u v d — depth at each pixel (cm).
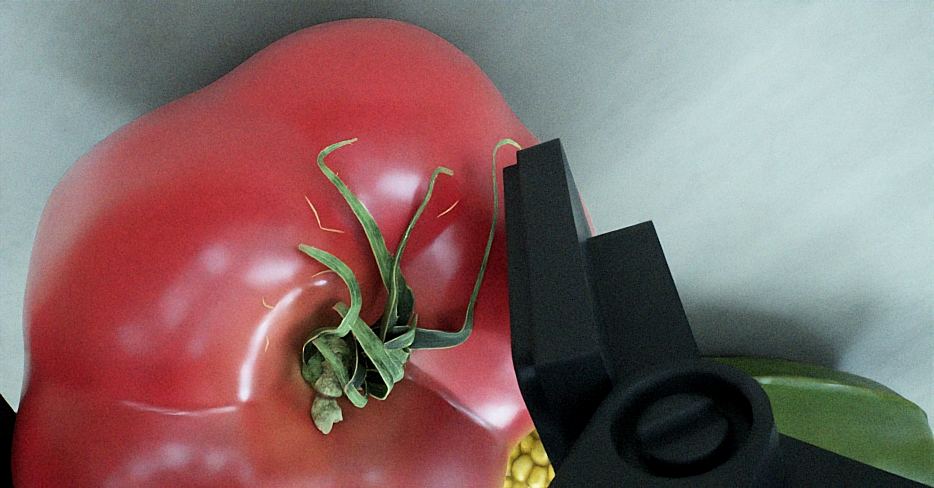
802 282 21.7
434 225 10.0
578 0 14.2
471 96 10.8
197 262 8.7
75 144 14.7
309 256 9.0
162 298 8.7
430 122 10.1
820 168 18.4
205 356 8.7
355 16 13.7
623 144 16.9
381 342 9.2
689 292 21.2
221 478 8.6
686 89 16.1
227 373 8.8
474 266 10.0
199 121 10.1
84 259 9.2
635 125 16.6
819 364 25.1
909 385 27.3
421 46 11.0
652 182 17.9
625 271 8.0
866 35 15.8
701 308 21.8
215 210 8.9
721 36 15.3
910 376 26.8
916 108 17.5
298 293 9.0
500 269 10.1
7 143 14.5
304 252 9.0
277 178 9.2
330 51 10.6
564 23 14.5
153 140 10.0
